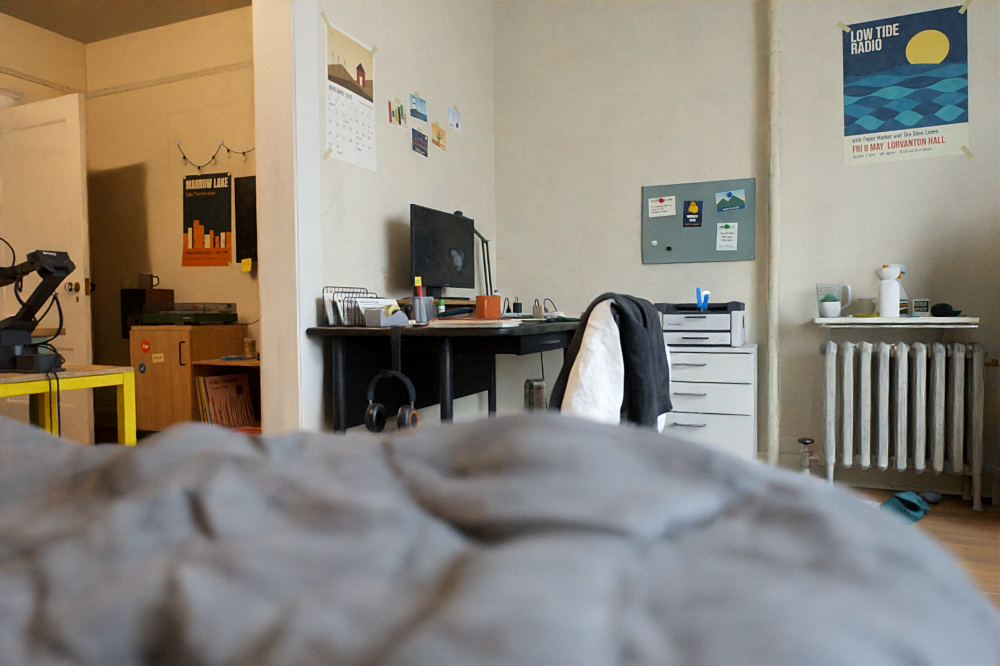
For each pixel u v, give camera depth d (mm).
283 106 2153
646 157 3315
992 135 2771
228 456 598
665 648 268
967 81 2796
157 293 4283
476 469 515
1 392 1894
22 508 626
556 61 3475
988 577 1964
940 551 386
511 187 3595
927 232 2871
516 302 3320
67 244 3931
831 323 2818
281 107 2156
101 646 332
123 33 4628
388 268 2662
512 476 485
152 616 341
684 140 3243
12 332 2121
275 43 2156
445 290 3109
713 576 332
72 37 4686
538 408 2119
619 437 518
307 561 407
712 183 3189
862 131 2950
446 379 2048
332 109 2326
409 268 2810
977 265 2806
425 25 2927
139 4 4199
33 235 4061
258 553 417
